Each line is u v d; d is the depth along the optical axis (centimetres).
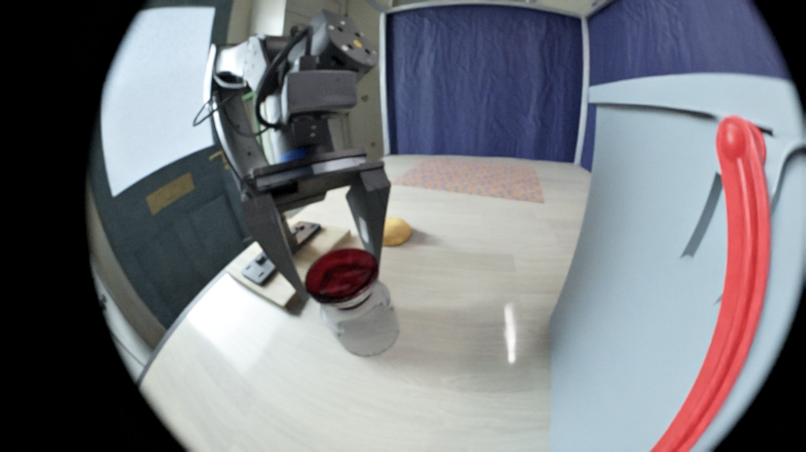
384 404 12.8
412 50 80.1
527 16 66.0
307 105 8.4
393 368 16.7
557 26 65.2
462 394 14.3
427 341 20.2
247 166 21.5
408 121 95.8
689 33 13.8
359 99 129.5
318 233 36.6
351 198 19.7
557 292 25.8
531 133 90.1
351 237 38.7
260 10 49.3
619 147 10.2
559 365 14.0
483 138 94.3
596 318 10.6
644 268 7.0
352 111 134.0
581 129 82.4
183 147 40.1
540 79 78.3
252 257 27.3
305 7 64.3
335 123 123.9
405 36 77.1
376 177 17.4
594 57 62.8
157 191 25.9
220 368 8.6
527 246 36.2
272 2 48.1
